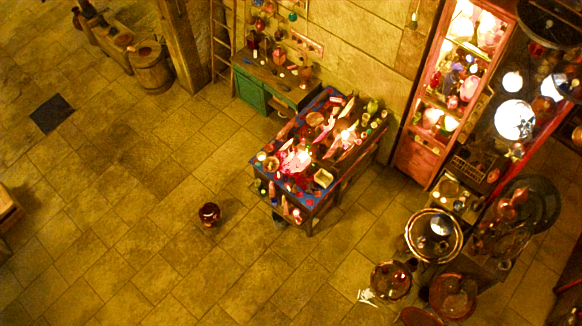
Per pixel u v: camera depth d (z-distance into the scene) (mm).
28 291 4655
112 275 4766
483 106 3639
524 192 3304
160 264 4832
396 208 5130
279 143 4605
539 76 3765
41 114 5982
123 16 6990
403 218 5063
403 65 3972
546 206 3560
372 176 5355
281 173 4422
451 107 3954
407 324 4308
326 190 4315
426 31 3496
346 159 4172
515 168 3707
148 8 7066
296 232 5006
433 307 3988
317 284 4692
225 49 6023
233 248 4921
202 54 5688
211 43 5573
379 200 5188
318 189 4305
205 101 6003
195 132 5745
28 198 5281
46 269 4800
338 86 4917
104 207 5205
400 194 5222
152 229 5051
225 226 5059
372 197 5211
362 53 4239
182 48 5307
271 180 4488
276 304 4589
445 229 4269
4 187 5080
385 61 4108
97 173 5455
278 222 4794
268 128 5749
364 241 4931
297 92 4978
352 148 4081
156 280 4737
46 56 6588
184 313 4549
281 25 4863
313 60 4910
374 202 5177
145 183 5367
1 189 5004
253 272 4774
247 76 5299
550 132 3157
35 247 4937
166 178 5398
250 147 5605
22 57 6609
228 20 5575
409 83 4060
